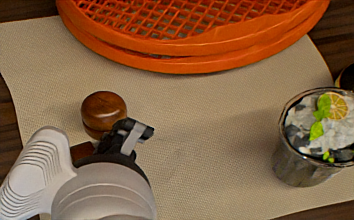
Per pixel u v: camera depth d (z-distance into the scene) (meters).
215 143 0.744
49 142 0.464
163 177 0.732
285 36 0.727
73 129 0.762
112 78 0.783
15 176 0.472
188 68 0.735
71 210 0.407
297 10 0.694
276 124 0.748
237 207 0.713
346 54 0.777
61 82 0.787
